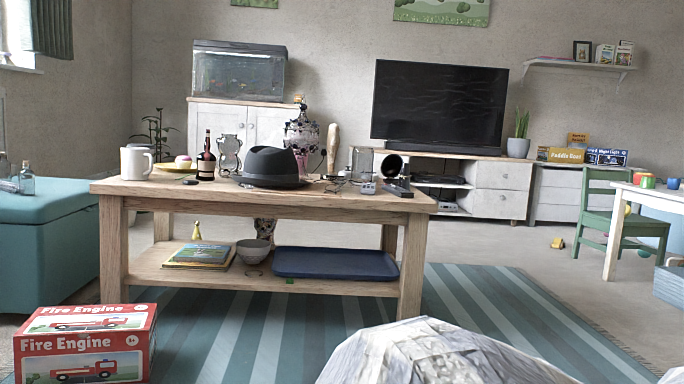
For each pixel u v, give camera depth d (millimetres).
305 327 1453
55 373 1050
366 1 3395
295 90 3473
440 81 3272
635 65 3547
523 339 1471
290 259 1663
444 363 71
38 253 1304
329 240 2540
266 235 1776
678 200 1716
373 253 1795
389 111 3290
